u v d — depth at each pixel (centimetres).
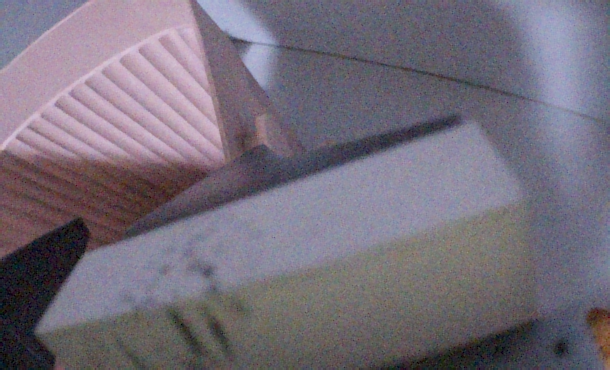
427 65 42.5
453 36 35.8
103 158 27.8
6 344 7.6
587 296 32.3
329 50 48.0
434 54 40.0
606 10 23.4
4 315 7.9
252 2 43.8
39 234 27.1
